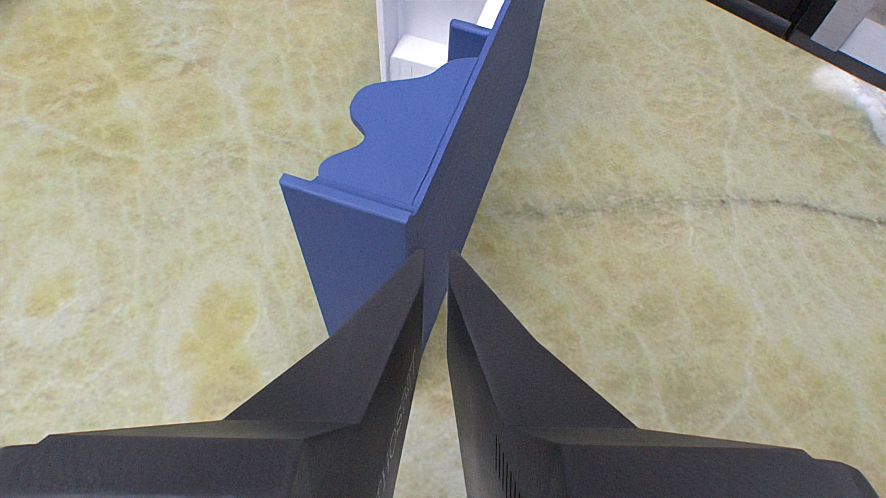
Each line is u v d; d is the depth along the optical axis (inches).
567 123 12.18
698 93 12.73
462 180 7.79
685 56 13.24
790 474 1.98
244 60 12.61
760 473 1.98
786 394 9.69
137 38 12.77
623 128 12.19
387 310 3.89
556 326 10.07
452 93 6.27
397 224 5.23
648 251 10.84
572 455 2.01
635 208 11.27
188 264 10.32
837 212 11.43
